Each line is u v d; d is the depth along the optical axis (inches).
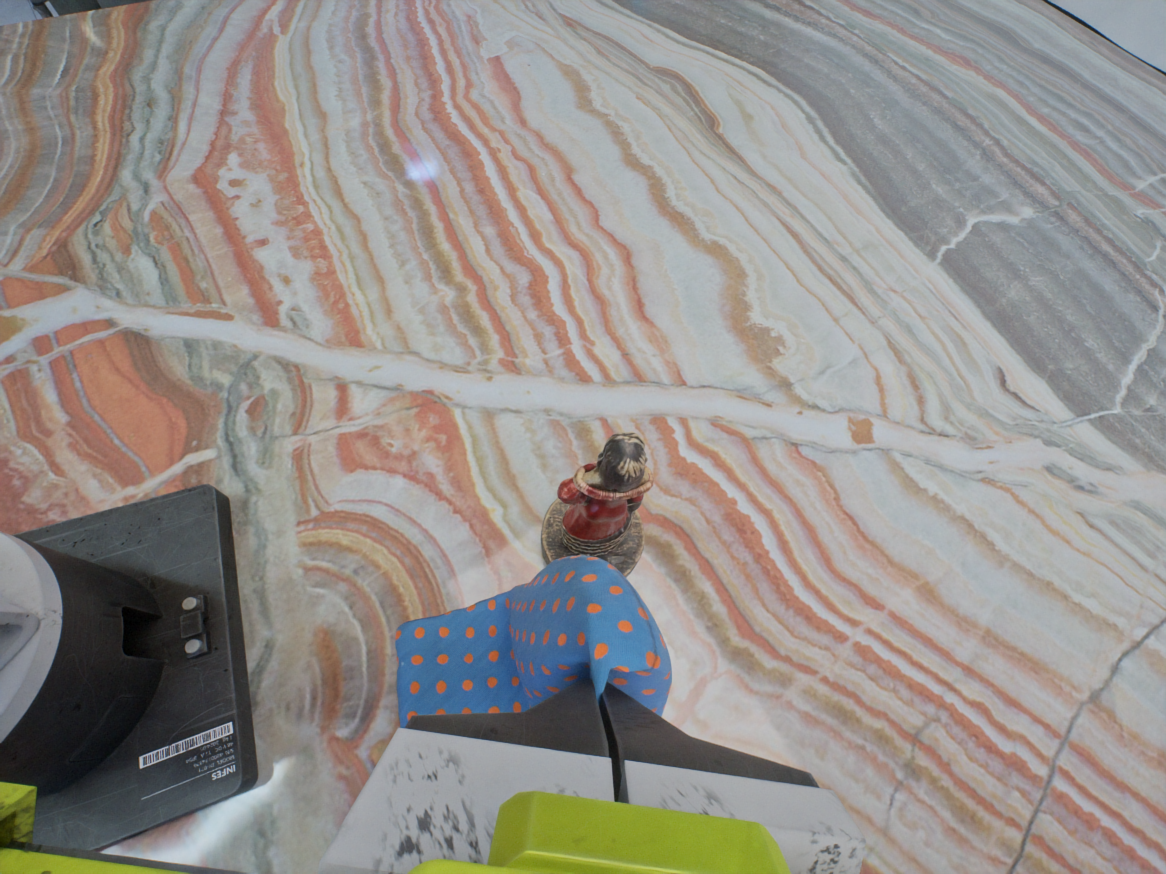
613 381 13.42
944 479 13.15
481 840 2.81
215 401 12.03
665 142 17.98
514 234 15.33
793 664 10.79
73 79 16.29
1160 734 10.94
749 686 10.52
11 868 2.71
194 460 11.37
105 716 7.97
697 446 12.83
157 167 15.03
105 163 14.89
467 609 10.47
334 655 9.98
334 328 13.24
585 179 16.72
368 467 11.71
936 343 15.17
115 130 15.51
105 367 12.12
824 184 17.88
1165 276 17.60
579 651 6.11
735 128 18.76
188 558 9.91
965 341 15.32
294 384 12.43
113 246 13.65
